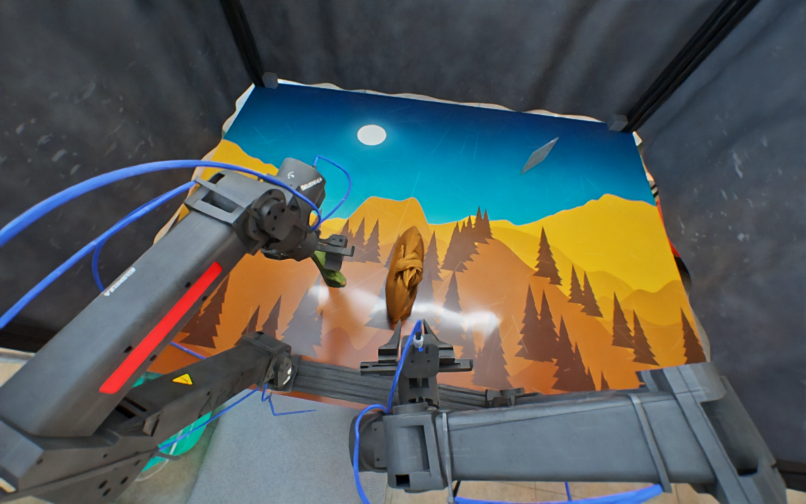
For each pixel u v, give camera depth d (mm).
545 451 228
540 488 1242
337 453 1276
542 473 225
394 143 933
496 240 775
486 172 885
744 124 658
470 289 710
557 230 794
